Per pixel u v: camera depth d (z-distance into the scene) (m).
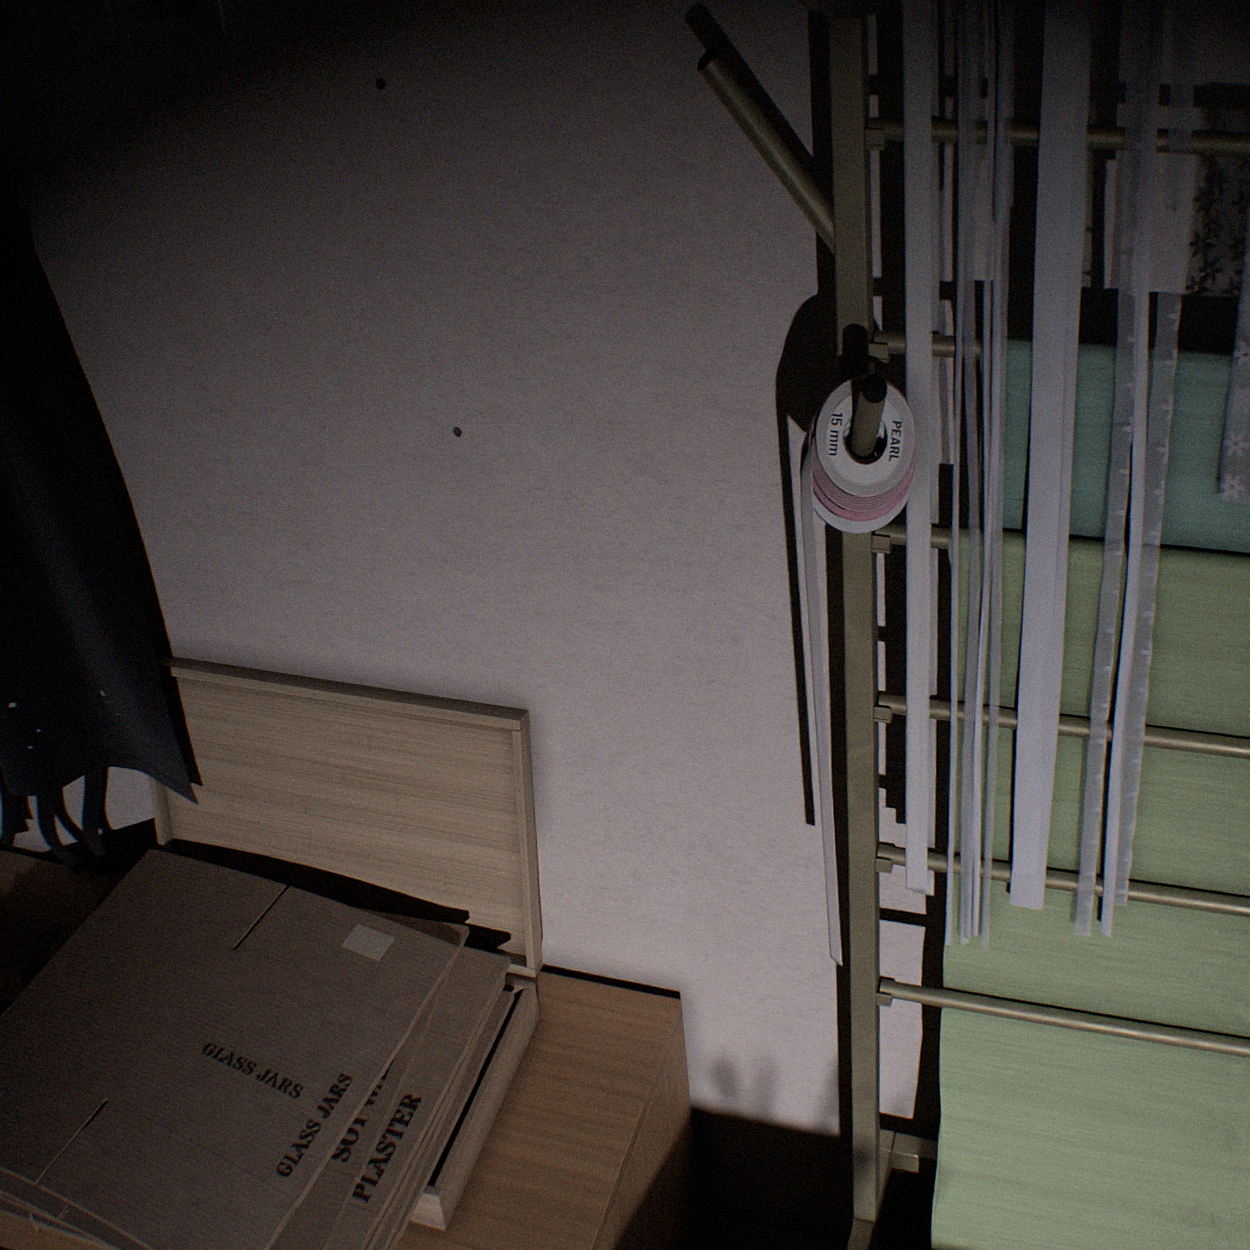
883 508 1.151
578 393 1.418
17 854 2.008
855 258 1.119
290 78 1.365
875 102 1.206
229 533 1.639
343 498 1.565
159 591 1.714
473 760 1.650
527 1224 1.500
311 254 1.443
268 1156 1.425
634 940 1.716
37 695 1.728
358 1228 1.398
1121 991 1.371
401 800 1.699
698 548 1.453
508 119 1.315
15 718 1.728
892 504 1.150
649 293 1.348
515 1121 1.601
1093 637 1.206
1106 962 1.362
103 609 1.617
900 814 1.517
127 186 1.477
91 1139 1.425
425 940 1.653
